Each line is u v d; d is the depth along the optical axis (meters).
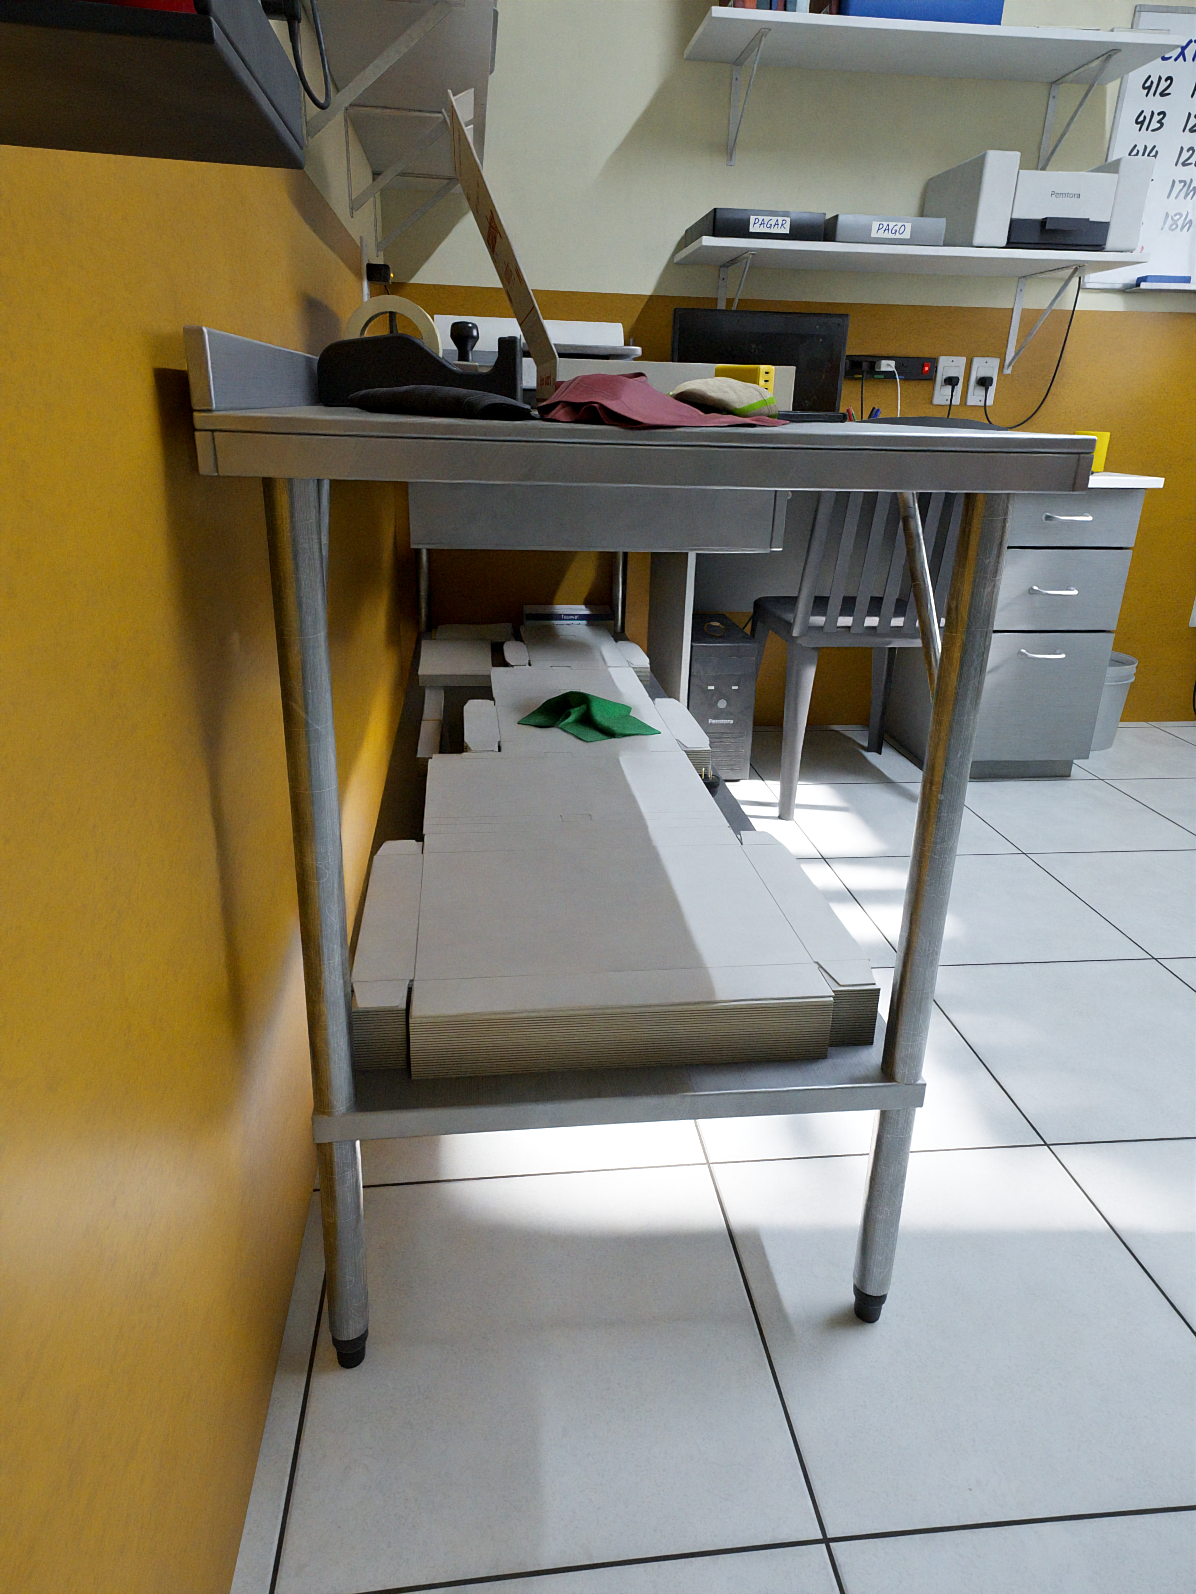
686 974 1.017
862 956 1.062
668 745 1.739
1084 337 2.827
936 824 0.888
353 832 1.685
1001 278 2.747
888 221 2.347
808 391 2.608
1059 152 2.662
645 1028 0.973
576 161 2.530
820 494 2.155
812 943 1.085
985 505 0.797
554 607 2.806
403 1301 1.095
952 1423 0.988
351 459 0.696
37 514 0.483
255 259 0.997
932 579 2.721
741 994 0.986
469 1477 0.924
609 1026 0.967
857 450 0.737
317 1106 0.912
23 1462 0.463
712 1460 0.945
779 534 1.482
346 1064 0.901
